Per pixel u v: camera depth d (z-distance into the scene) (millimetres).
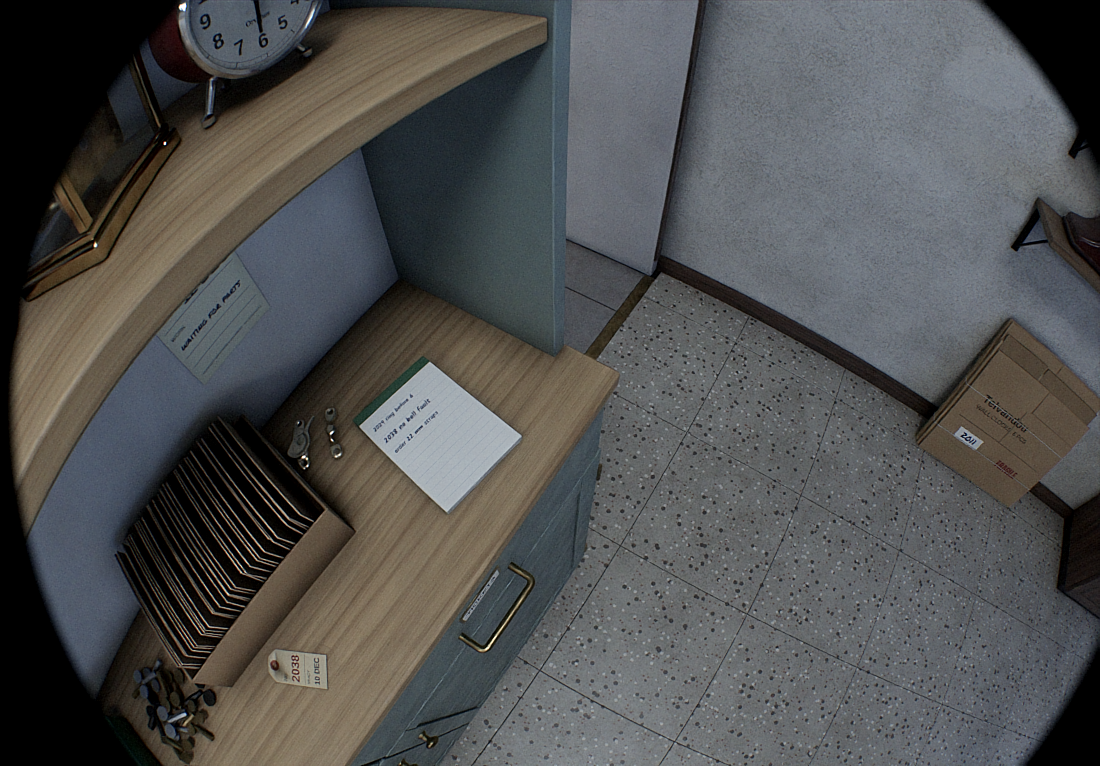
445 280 564
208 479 391
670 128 1310
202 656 316
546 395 544
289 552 378
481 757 1065
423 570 448
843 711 1118
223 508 366
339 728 364
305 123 180
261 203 165
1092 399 992
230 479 378
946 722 1054
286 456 496
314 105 189
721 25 1003
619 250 1829
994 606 1236
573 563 1163
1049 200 773
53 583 254
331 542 429
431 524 471
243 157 169
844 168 1145
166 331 335
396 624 421
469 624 533
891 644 1209
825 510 1426
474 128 357
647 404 1586
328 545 427
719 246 1625
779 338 1737
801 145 1171
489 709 1134
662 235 1680
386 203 503
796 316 1659
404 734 516
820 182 1225
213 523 362
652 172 1474
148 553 346
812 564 1343
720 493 1450
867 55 850
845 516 1416
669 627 1259
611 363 1655
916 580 1306
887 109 933
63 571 268
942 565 1325
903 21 715
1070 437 1098
